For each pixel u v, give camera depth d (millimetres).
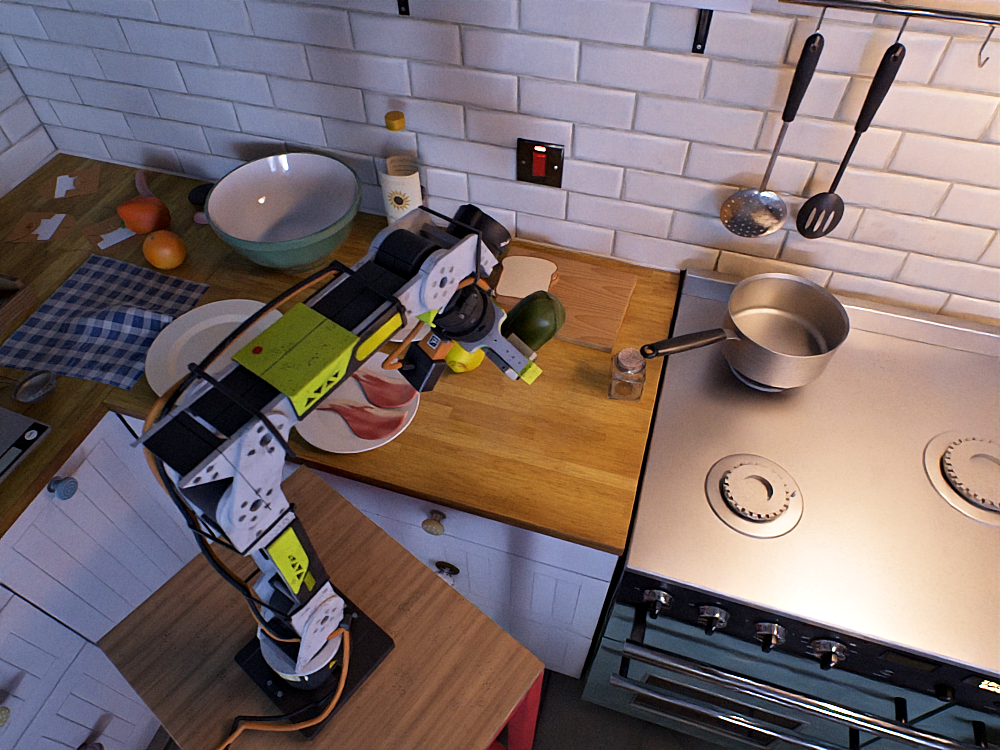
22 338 1192
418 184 1221
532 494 985
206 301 1251
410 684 805
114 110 1432
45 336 1195
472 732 772
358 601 871
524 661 821
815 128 1006
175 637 843
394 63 1140
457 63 1106
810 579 909
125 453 1212
